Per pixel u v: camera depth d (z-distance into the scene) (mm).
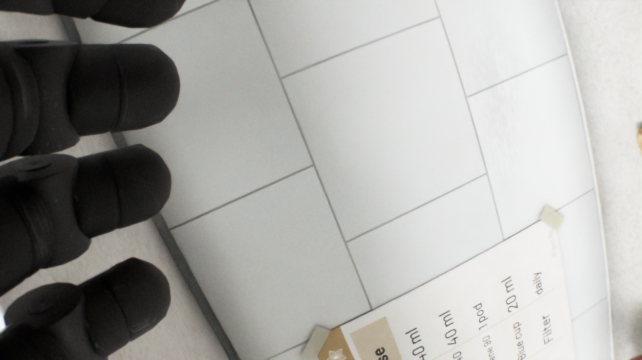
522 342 485
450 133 409
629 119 379
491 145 422
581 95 430
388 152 399
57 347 89
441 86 397
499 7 394
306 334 420
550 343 498
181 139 357
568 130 440
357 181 398
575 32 400
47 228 88
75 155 245
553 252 467
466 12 387
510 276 459
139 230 312
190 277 389
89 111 83
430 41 386
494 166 427
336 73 374
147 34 333
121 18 65
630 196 416
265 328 409
